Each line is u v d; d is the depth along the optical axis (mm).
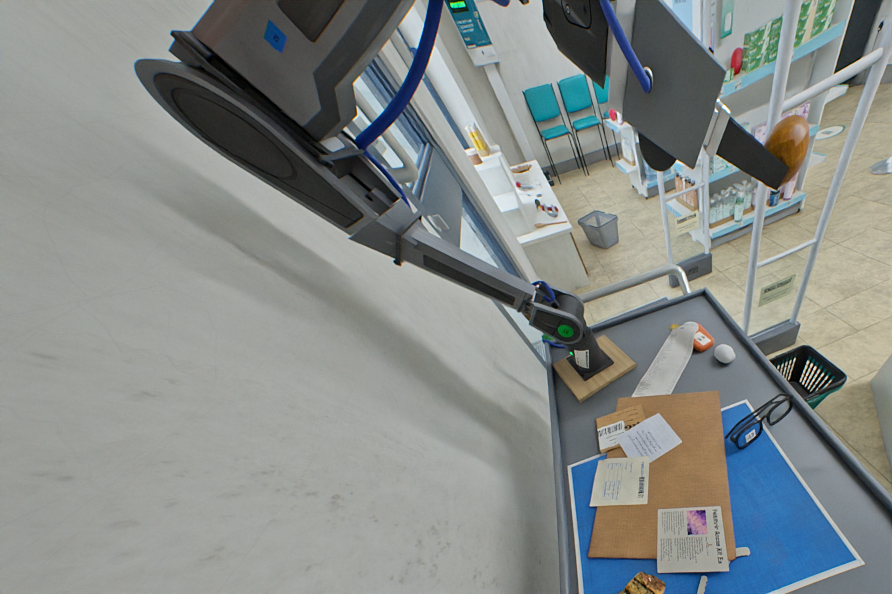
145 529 230
